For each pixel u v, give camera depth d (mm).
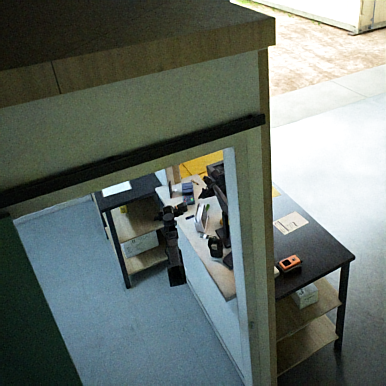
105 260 3858
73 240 4115
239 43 1373
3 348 1357
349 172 4900
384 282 3482
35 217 4439
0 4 1860
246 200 1701
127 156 1310
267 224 1844
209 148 1498
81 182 1262
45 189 1214
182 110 1391
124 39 1255
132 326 3233
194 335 3138
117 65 1199
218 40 1330
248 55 1434
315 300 2726
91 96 1217
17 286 1291
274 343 2275
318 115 6231
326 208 4351
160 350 3046
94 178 1278
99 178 1326
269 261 1958
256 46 1412
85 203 4628
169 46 1255
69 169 1274
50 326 1415
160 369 2920
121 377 2884
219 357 2976
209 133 1428
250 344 2141
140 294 3497
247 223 1759
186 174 3459
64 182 1235
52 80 1126
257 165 1667
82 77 1163
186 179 3209
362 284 3475
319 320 3019
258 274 1956
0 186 1190
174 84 1337
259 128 1593
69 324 3276
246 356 2258
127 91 1267
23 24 1495
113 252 3943
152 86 1301
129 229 3449
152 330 3193
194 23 1384
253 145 1613
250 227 1779
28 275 1295
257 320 2085
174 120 1391
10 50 1213
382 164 5012
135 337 3148
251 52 1435
